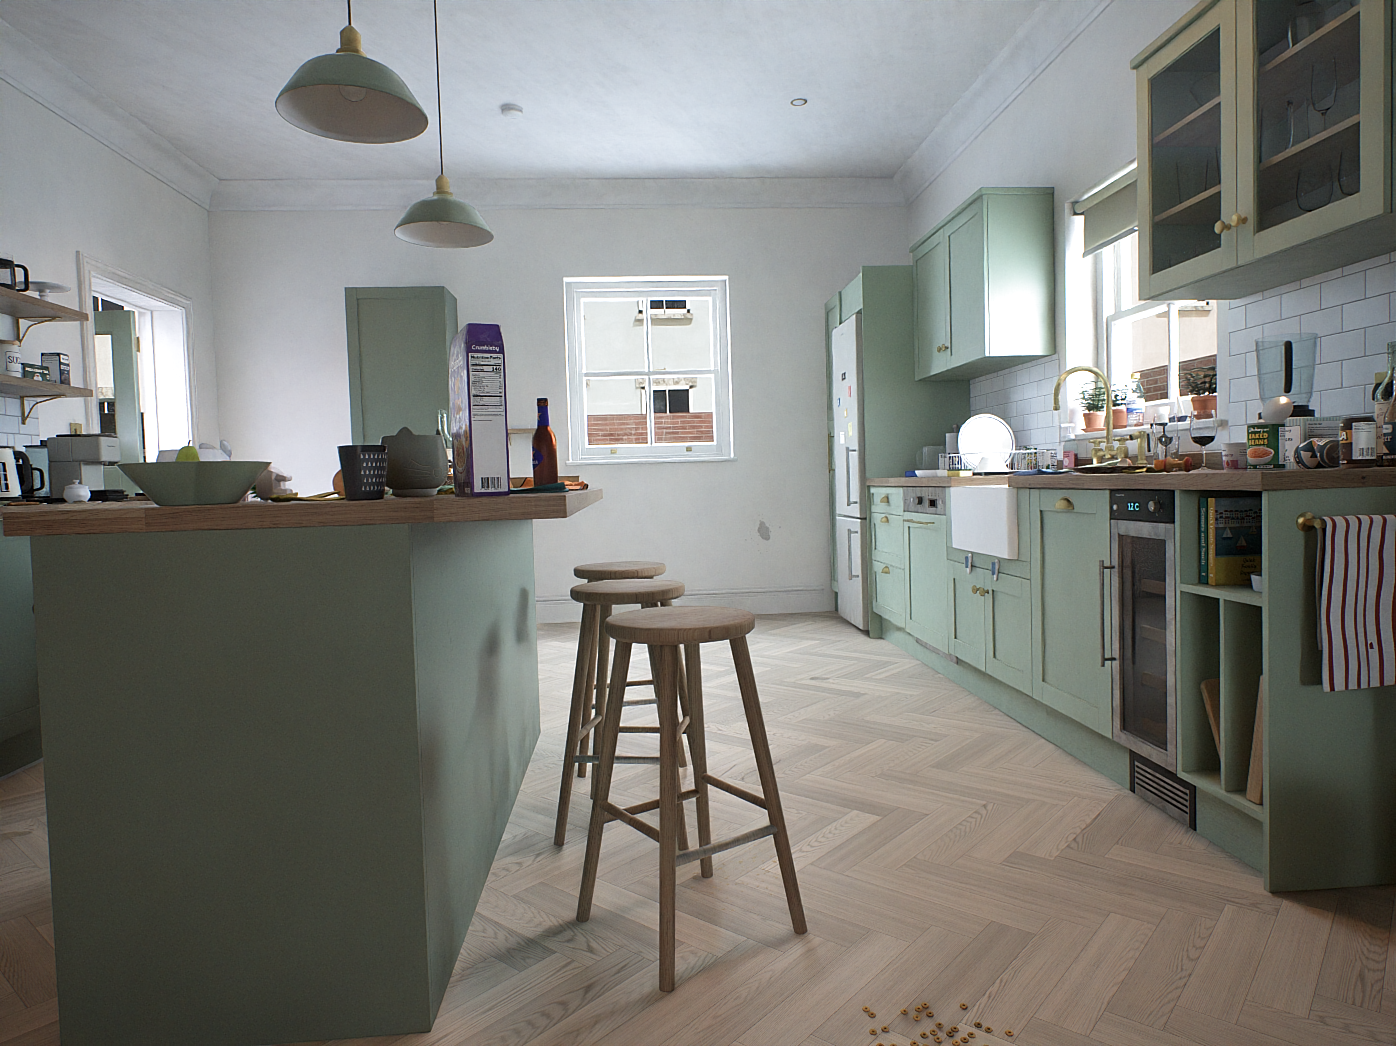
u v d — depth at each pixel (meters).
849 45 4.029
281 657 1.454
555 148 5.157
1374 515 1.810
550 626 5.755
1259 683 1.929
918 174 5.609
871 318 4.929
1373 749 1.899
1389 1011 1.477
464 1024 1.518
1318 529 1.816
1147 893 1.910
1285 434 2.169
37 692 3.027
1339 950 1.665
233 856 1.460
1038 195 3.956
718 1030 1.480
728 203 5.874
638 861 2.149
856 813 2.412
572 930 1.826
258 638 1.450
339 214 5.702
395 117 1.972
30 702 2.990
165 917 1.455
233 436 5.703
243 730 1.454
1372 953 1.652
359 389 5.380
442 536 1.718
